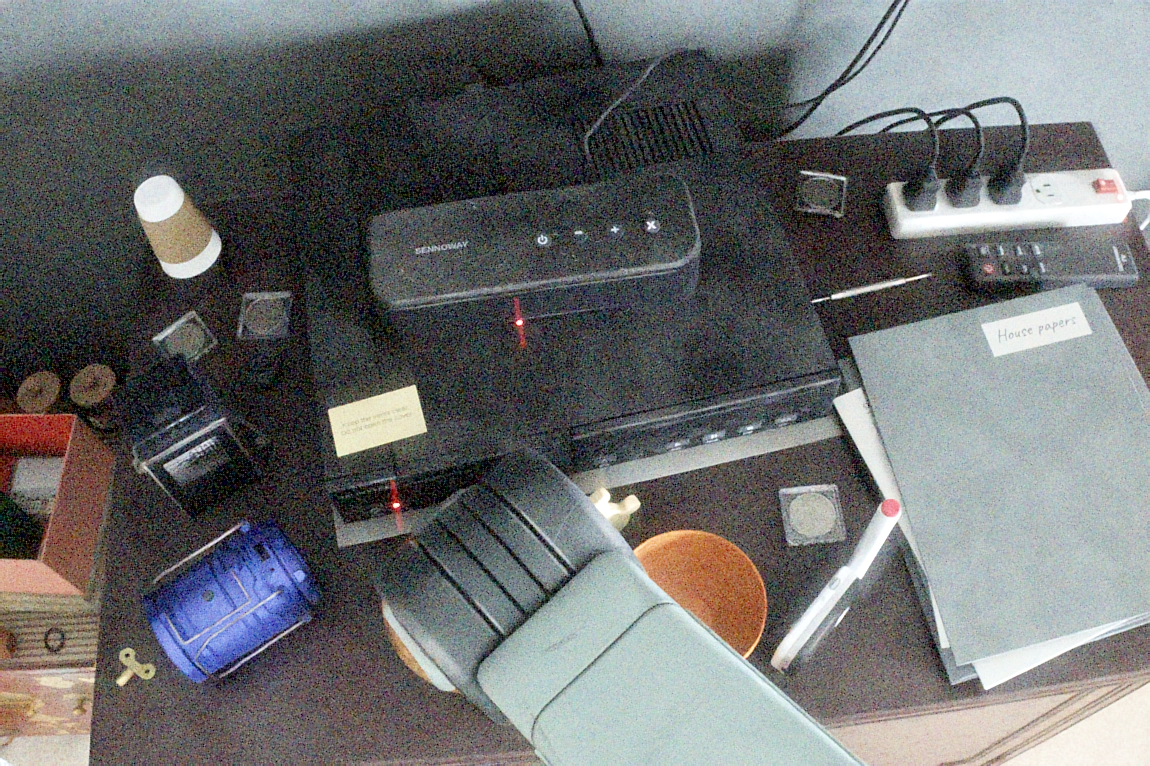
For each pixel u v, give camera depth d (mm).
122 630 867
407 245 866
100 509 1456
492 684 314
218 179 1323
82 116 1197
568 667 304
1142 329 945
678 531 824
